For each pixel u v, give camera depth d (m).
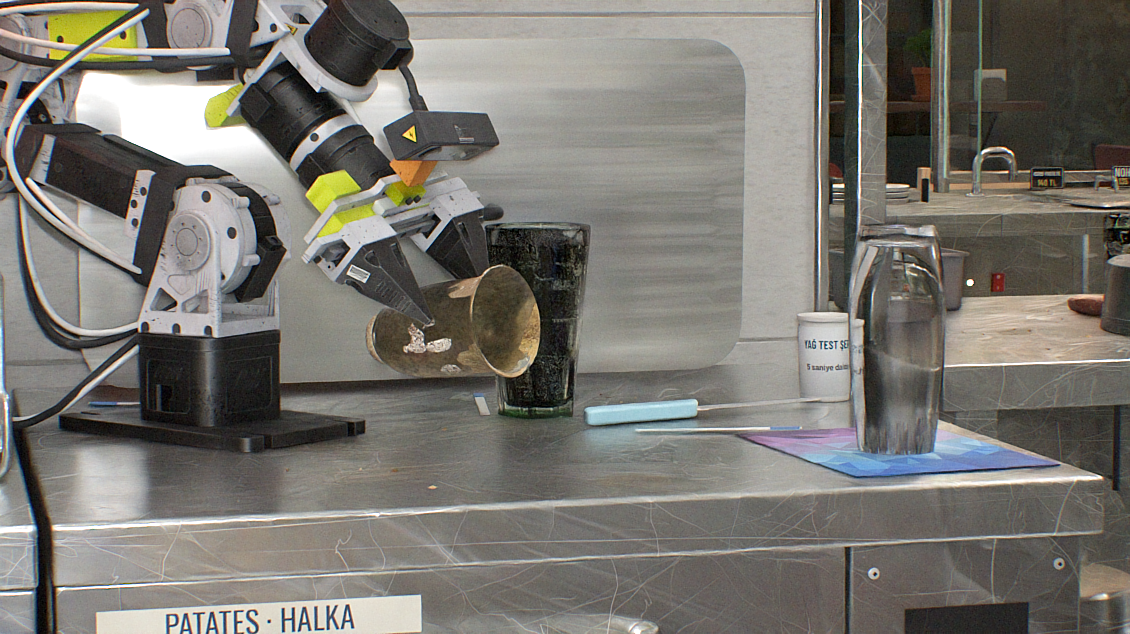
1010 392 2.249
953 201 4.845
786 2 2.420
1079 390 2.264
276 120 1.903
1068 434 4.567
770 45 2.420
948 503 1.737
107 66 1.890
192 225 1.934
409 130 1.826
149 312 1.966
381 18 1.880
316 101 1.904
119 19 1.919
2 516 1.624
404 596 1.684
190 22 1.919
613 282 2.282
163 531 1.614
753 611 1.743
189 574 1.620
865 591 1.765
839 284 2.750
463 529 1.659
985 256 4.499
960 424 2.262
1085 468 4.588
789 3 2.421
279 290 2.213
